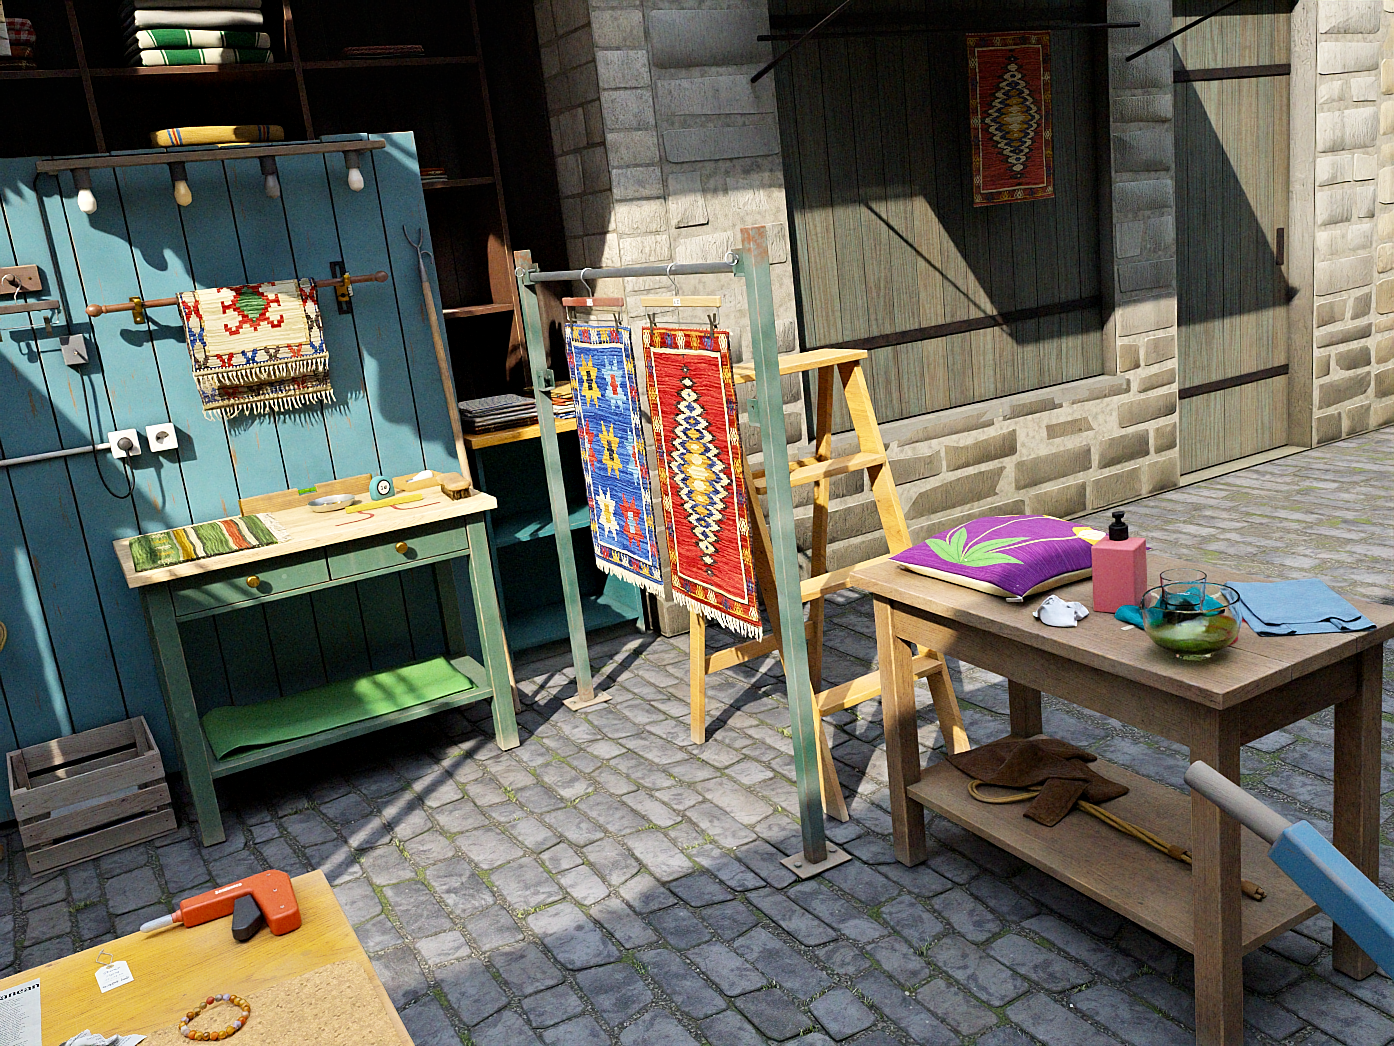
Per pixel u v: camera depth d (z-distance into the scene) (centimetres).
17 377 330.8
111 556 349.2
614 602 465.3
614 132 405.0
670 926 261.4
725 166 427.5
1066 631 213.3
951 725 321.6
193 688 366.0
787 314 449.8
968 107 486.2
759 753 340.8
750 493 298.7
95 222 334.4
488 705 400.6
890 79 465.5
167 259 344.6
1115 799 253.2
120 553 328.0
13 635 340.0
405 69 459.9
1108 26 495.8
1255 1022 212.5
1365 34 589.9
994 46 468.4
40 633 343.2
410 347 382.8
